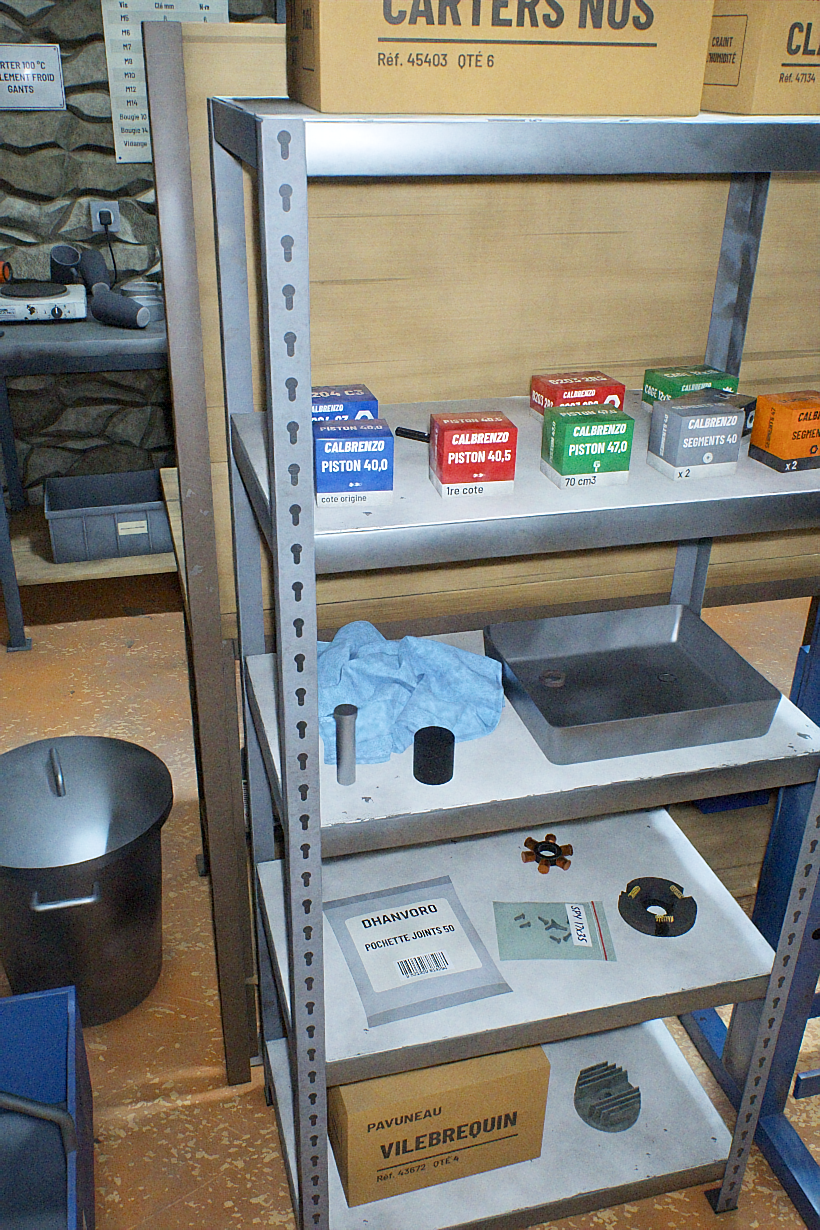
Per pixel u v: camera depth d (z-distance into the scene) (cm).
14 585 318.0
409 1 90.1
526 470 118.7
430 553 106.5
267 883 163.7
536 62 94.0
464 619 166.4
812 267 152.2
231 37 121.5
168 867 242.0
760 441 121.6
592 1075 176.4
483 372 146.8
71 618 345.0
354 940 152.7
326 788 124.5
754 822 227.2
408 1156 157.4
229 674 159.8
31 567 330.5
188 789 267.3
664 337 151.3
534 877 165.9
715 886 164.8
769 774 131.9
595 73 95.3
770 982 149.6
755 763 130.7
